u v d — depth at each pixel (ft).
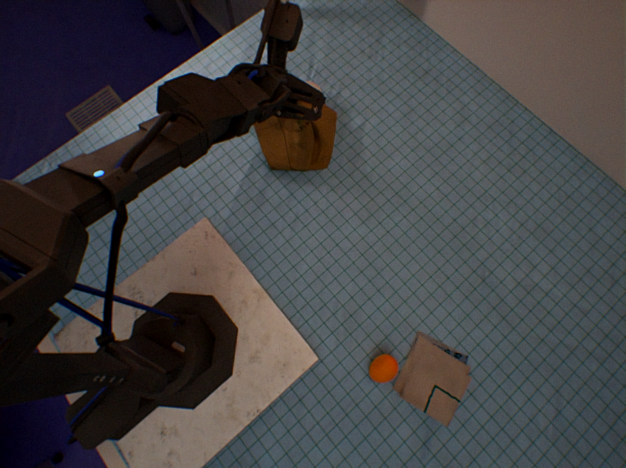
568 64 1.667
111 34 5.377
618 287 1.742
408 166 1.948
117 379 1.019
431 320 1.716
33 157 4.812
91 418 1.438
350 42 2.192
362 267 1.795
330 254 1.818
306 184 1.930
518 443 1.561
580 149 1.929
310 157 1.865
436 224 1.851
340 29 2.221
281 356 1.656
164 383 1.206
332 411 1.612
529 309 1.721
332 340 1.699
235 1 4.175
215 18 5.271
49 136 4.899
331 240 1.838
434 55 2.151
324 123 1.879
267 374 1.635
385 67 2.134
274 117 1.878
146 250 1.843
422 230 1.844
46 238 0.494
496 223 1.846
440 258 1.800
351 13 2.255
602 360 1.650
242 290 1.746
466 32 2.008
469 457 1.550
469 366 1.630
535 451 1.551
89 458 3.779
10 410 3.927
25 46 5.346
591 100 1.696
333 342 1.696
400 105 2.058
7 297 0.427
